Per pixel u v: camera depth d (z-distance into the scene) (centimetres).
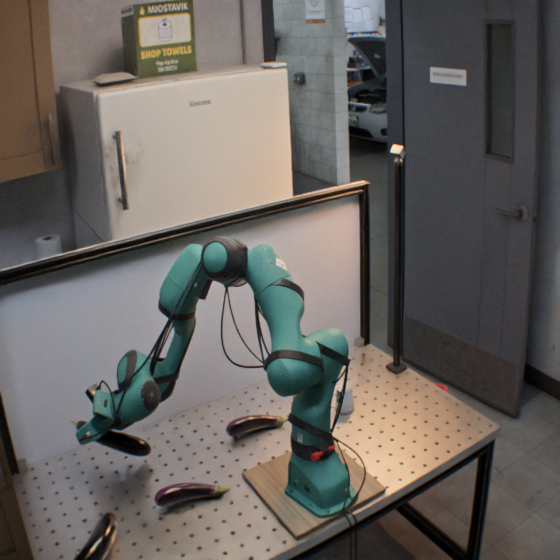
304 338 163.2
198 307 208.7
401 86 352.2
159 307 174.8
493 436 191.8
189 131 206.7
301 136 849.9
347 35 1289.9
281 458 185.8
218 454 191.5
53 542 156.3
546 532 247.1
